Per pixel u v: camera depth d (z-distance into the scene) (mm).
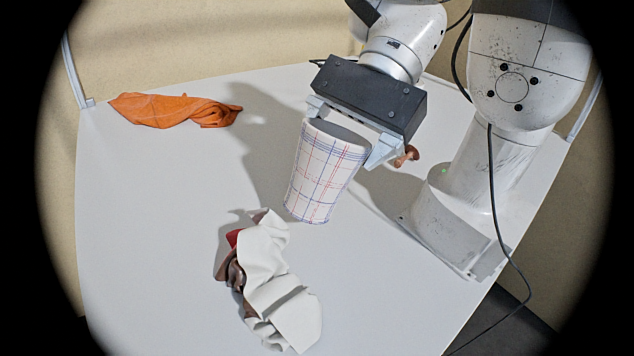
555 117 144
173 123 517
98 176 382
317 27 946
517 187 457
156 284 263
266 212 291
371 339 243
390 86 269
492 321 1105
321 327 245
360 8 287
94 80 591
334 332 246
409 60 271
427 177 337
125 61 620
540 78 131
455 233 296
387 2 279
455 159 306
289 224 349
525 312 1136
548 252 1001
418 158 479
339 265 307
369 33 302
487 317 1121
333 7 939
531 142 230
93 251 280
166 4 611
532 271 1084
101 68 589
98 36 545
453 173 306
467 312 269
